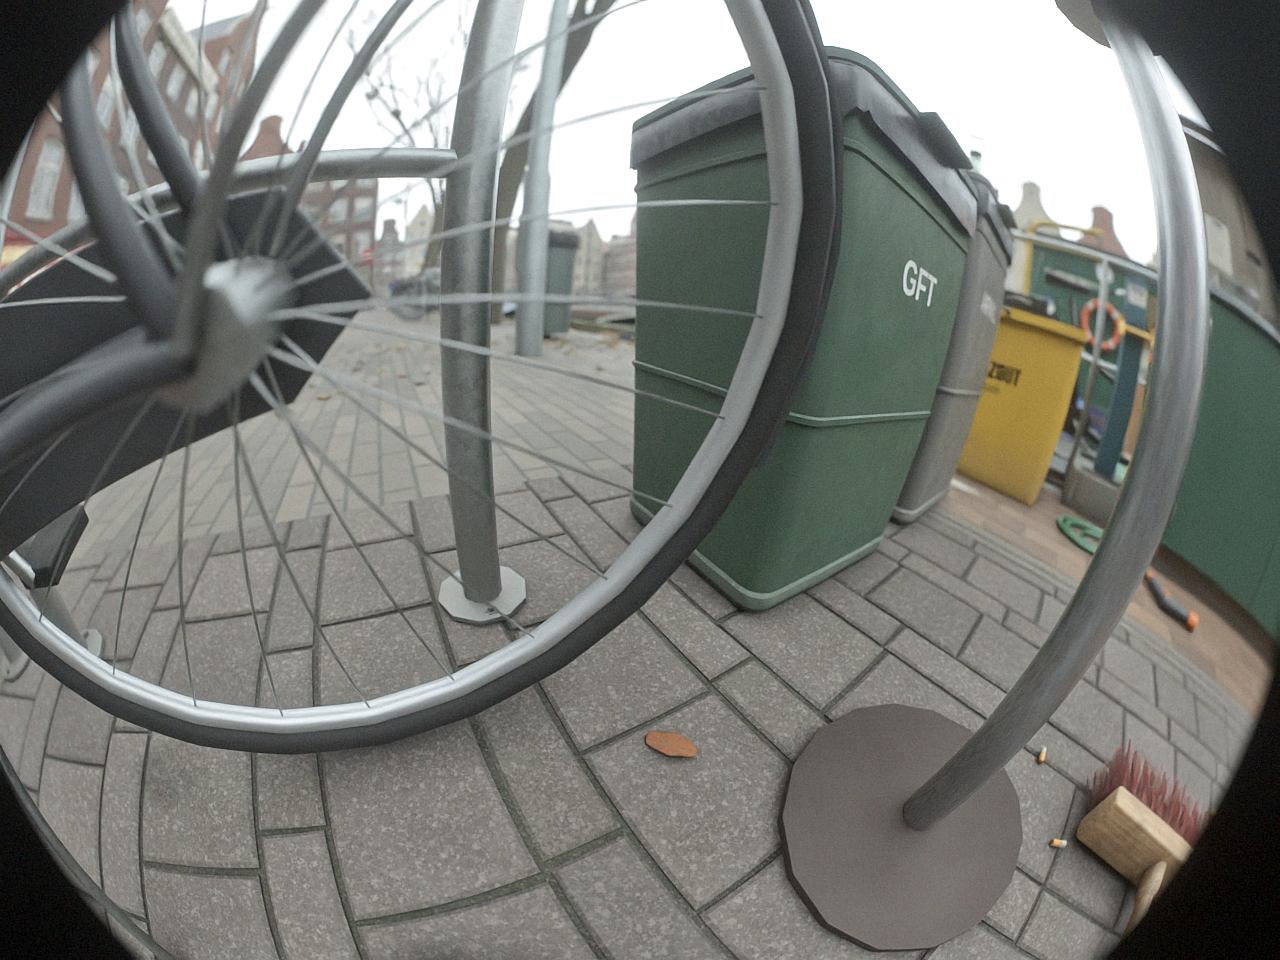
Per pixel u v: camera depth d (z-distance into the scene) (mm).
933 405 605
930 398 493
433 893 164
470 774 263
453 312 323
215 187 51
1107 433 798
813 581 507
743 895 181
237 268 87
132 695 116
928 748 265
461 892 170
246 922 74
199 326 71
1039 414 783
